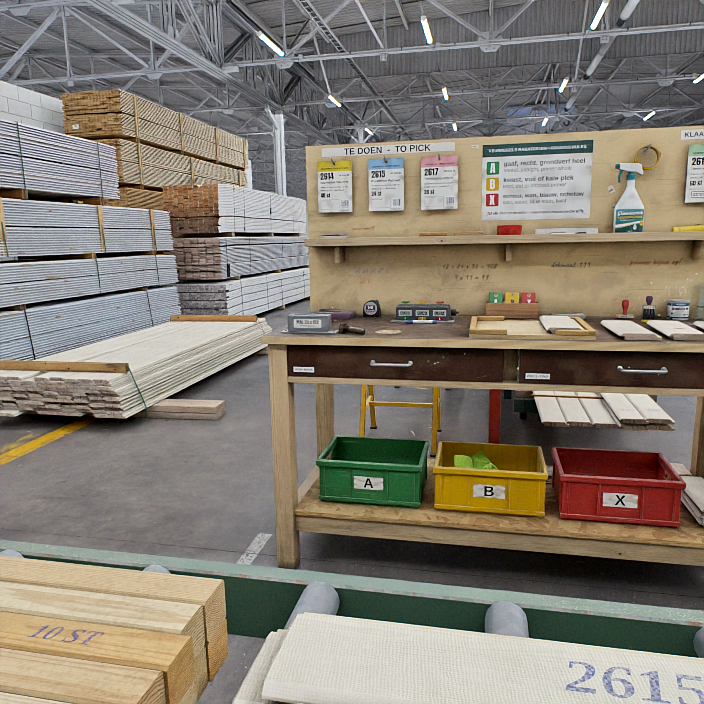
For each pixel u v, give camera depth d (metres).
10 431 4.056
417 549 2.424
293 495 2.241
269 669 0.516
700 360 1.849
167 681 0.494
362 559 2.356
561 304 2.480
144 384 4.257
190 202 8.391
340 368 2.098
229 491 3.019
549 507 2.234
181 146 10.342
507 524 2.108
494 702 0.475
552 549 2.075
